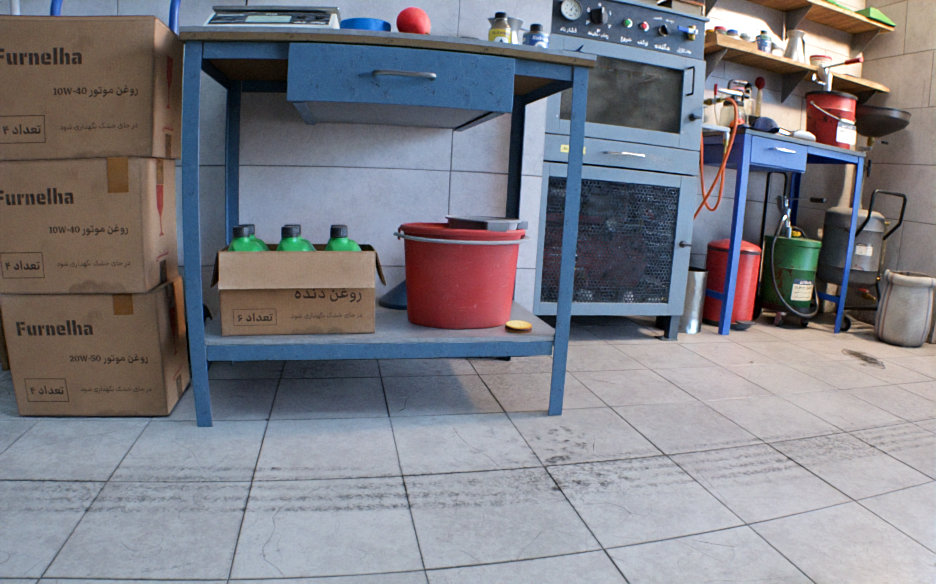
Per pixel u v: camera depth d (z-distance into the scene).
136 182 1.084
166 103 1.161
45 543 0.738
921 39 2.397
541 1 1.646
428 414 1.396
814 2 2.376
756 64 2.552
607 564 0.848
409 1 1.553
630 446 1.277
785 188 2.740
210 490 0.965
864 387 1.772
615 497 1.052
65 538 0.760
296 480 1.036
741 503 1.035
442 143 1.688
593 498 1.046
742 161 2.219
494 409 1.453
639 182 2.038
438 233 1.321
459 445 1.239
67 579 0.674
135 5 1.354
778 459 1.226
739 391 1.683
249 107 1.519
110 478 0.954
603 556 0.869
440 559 0.842
